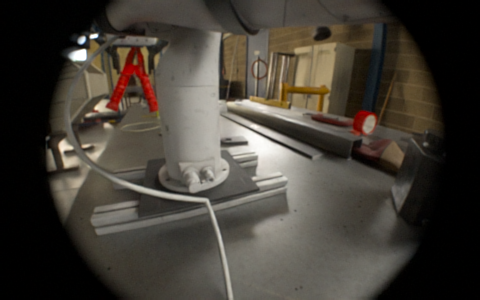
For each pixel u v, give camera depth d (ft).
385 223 0.817
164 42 1.189
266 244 0.727
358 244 0.710
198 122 0.811
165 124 0.817
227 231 0.789
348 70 8.691
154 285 0.533
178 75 0.715
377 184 1.173
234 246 0.714
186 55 0.701
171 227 0.794
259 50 16.408
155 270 0.587
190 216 0.860
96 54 0.582
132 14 0.365
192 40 0.704
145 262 0.613
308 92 5.882
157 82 0.764
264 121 2.696
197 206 0.876
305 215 0.896
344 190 1.110
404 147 1.824
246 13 0.445
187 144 0.830
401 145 1.861
